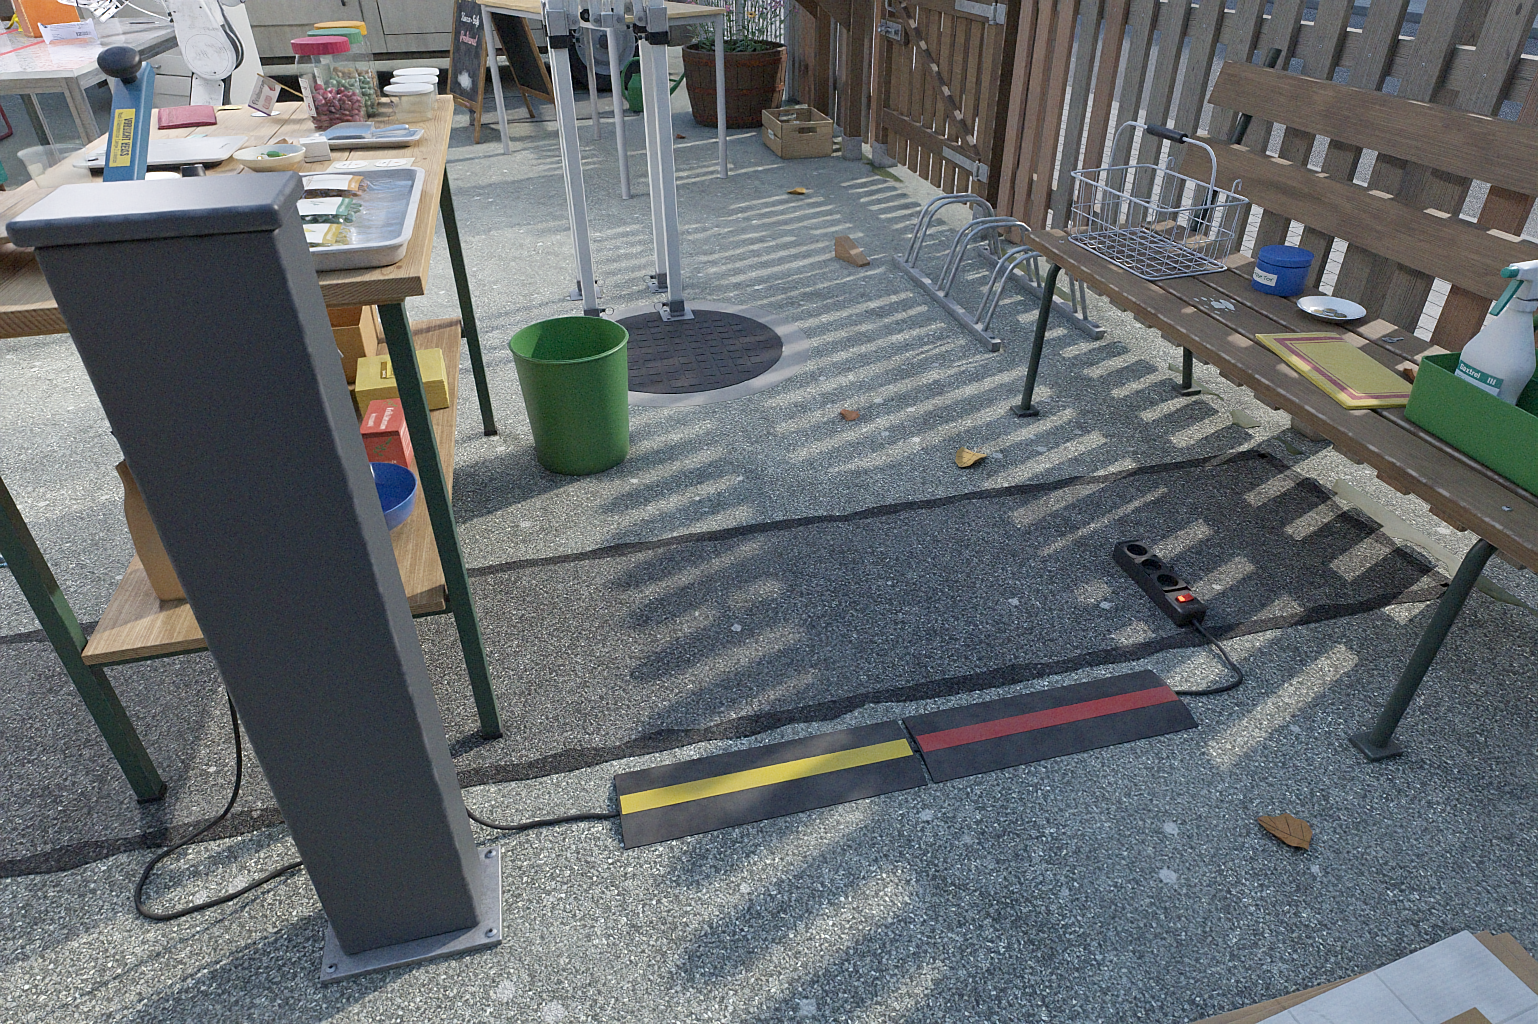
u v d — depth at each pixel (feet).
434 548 4.750
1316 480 7.132
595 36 20.893
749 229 12.576
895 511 6.799
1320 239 7.025
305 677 3.153
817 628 5.724
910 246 11.013
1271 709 5.138
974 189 12.394
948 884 4.243
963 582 6.097
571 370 6.710
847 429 7.858
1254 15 7.337
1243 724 5.047
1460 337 6.054
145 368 2.513
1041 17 10.249
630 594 6.014
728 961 3.943
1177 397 8.318
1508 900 4.159
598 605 5.922
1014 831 4.480
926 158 13.735
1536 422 4.140
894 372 8.788
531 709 5.168
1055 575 6.154
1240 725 5.041
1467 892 4.193
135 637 4.191
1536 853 4.361
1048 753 4.869
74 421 8.063
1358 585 6.046
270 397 2.635
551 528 6.653
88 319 2.416
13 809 4.621
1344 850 4.381
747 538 6.529
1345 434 4.737
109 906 4.176
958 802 4.625
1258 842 4.420
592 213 13.256
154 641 4.168
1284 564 6.239
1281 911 4.121
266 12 18.983
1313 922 4.076
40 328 3.258
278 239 2.438
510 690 5.293
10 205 3.701
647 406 8.229
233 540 2.832
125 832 4.503
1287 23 7.038
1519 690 5.249
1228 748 4.906
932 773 4.756
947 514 6.766
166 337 2.485
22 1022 3.747
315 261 3.469
